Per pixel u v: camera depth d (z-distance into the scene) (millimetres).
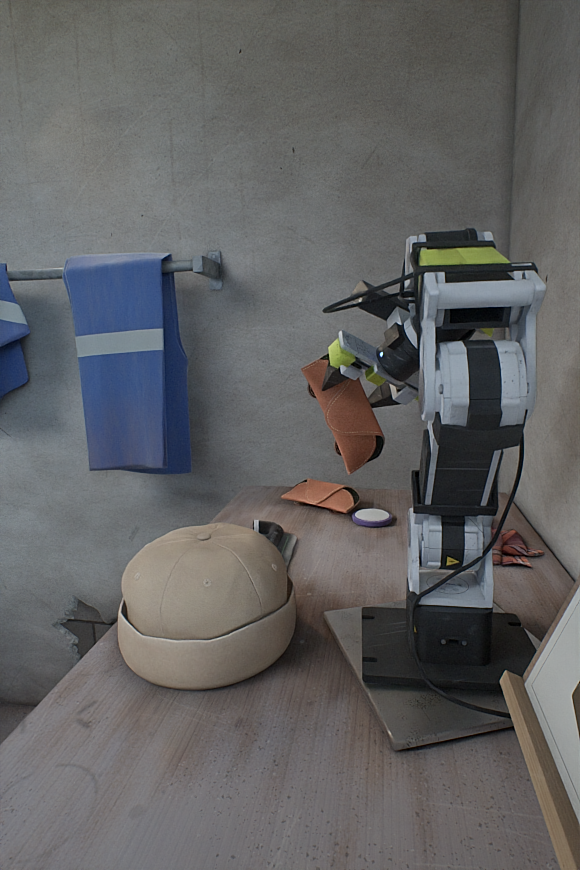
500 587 694
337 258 1190
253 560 542
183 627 496
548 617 618
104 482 1410
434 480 458
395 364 599
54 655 1546
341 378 639
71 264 1182
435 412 378
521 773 400
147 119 1217
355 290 622
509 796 381
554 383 807
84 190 1276
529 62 956
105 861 342
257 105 1165
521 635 548
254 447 1310
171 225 1250
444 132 1102
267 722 462
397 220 1151
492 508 473
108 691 509
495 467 436
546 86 855
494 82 1068
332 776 403
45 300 1349
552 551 813
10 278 1229
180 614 496
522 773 400
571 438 731
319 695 494
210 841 353
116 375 1191
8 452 1454
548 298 838
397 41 1089
